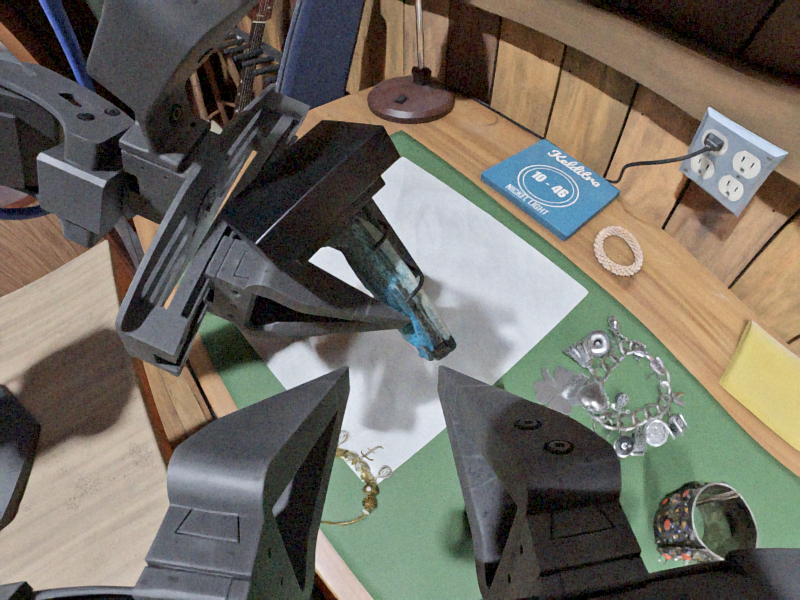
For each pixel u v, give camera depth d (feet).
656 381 1.329
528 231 1.717
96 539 0.892
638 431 1.201
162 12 0.271
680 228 1.830
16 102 0.439
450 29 2.334
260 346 1.396
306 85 2.613
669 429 1.203
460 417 0.372
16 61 9.928
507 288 1.547
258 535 0.201
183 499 0.209
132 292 0.421
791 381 1.269
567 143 2.175
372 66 3.240
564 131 2.143
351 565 1.011
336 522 1.073
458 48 2.389
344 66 2.690
